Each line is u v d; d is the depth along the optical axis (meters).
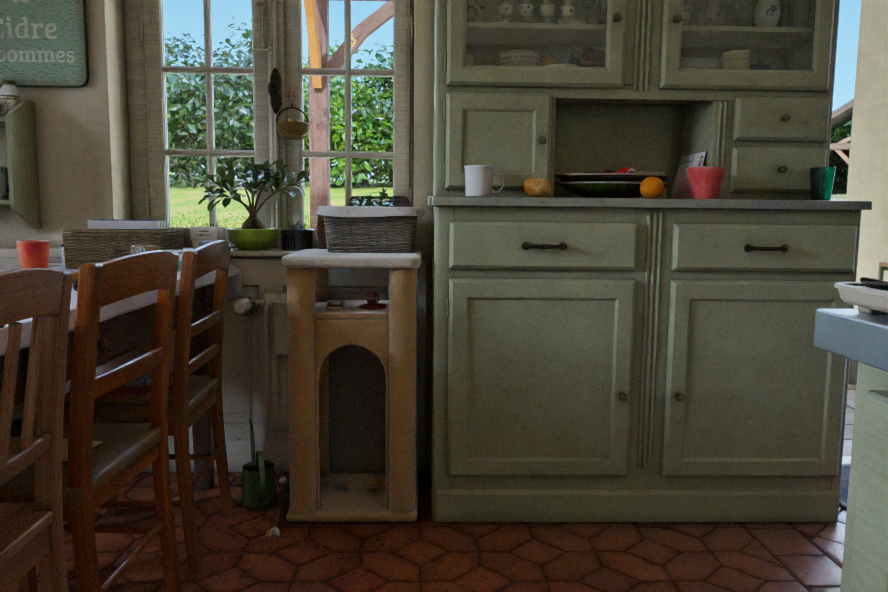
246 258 2.638
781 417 2.266
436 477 2.278
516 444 2.257
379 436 2.605
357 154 2.757
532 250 2.180
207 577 1.939
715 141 2.322
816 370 2.251
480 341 2.216
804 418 2.268
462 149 2.287
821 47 2.274
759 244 2.193
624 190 2.313
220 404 2.272
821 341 0.742
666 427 2.259
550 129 2.291
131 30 2.694
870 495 0.692
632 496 2.289
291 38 2.697
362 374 2.577
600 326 2.219
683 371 2.234
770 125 2.299
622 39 2.257
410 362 2.230
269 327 2.611
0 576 1.090
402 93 2.729
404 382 2.229
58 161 2.583
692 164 2.460
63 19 2.506
